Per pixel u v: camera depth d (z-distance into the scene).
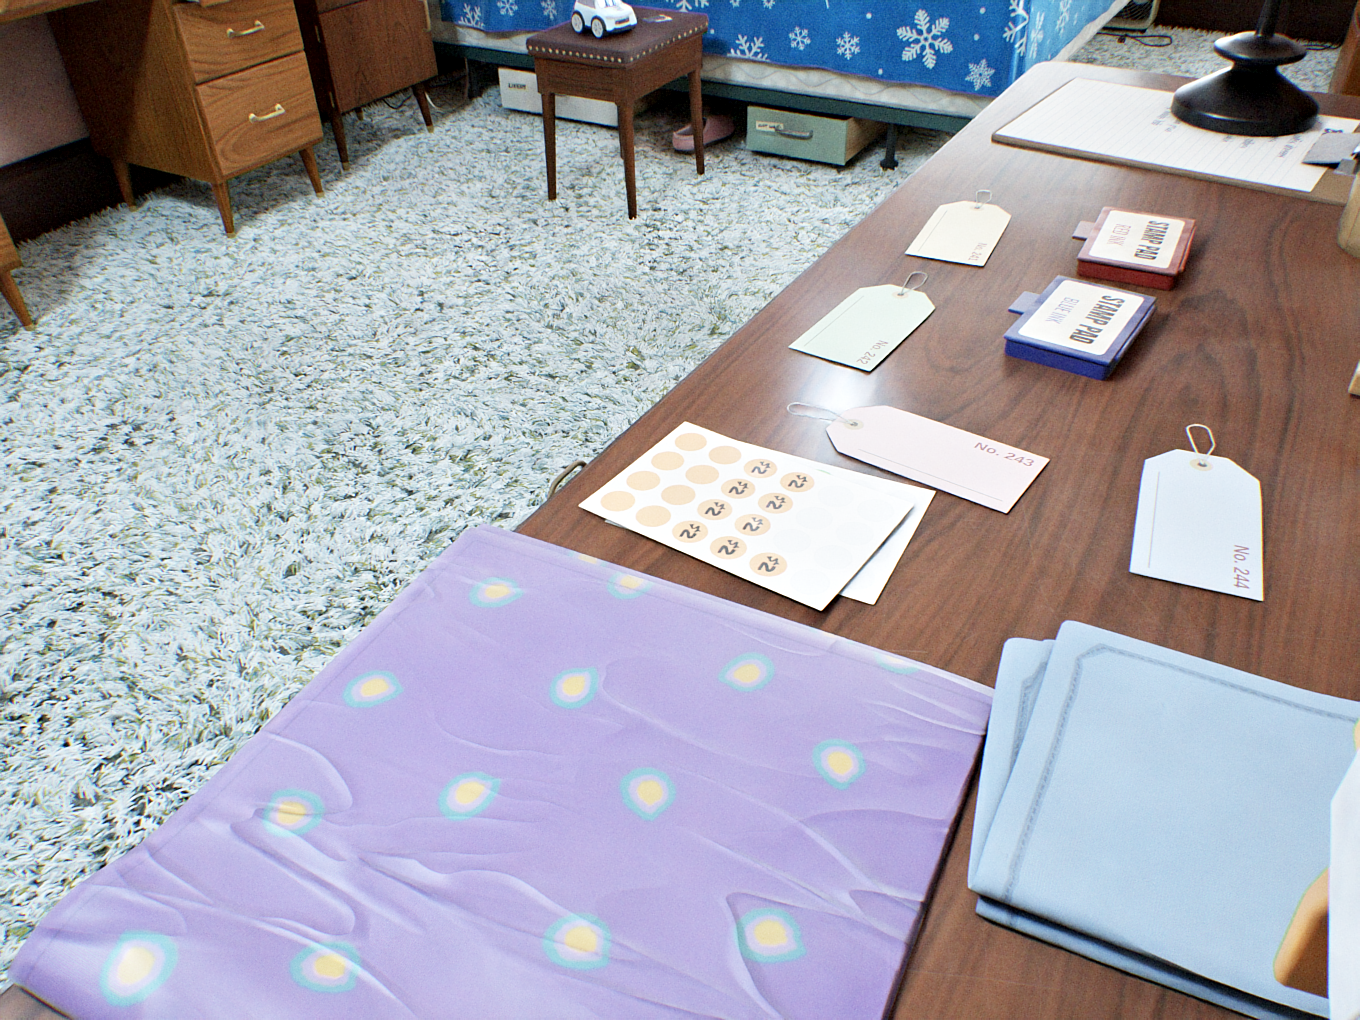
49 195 2.763
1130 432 0.632
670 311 2.380
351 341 2.299
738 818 0.418
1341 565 0.534
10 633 1.606
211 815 0.424
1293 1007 0.351
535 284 2.501
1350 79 1.192
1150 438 0.626
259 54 2.609
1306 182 0.919
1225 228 0.859
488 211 2.855
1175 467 0.600
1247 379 0.676
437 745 0.451
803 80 2.932
